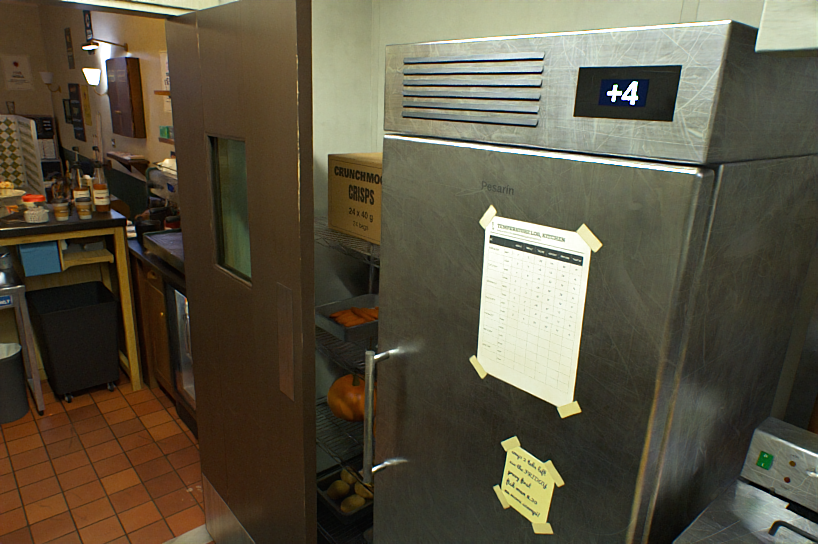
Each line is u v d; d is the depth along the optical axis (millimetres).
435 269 1111
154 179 2875
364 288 2506
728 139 730
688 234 729
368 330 2046
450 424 1153
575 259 859
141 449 2902
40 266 3030
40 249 3016
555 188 868
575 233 852
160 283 3047
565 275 878
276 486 1706
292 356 1473
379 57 2191
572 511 946
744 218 843
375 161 1731
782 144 873
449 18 1884
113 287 3611
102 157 5626
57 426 3068
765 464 1004
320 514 2502
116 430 3055
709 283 814
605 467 882
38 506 2477
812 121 944
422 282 1148
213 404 2037
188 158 1829
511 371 998
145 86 4381
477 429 1093
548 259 897
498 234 969
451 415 1146
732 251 845
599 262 831
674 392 842
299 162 1293
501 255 971
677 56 704
